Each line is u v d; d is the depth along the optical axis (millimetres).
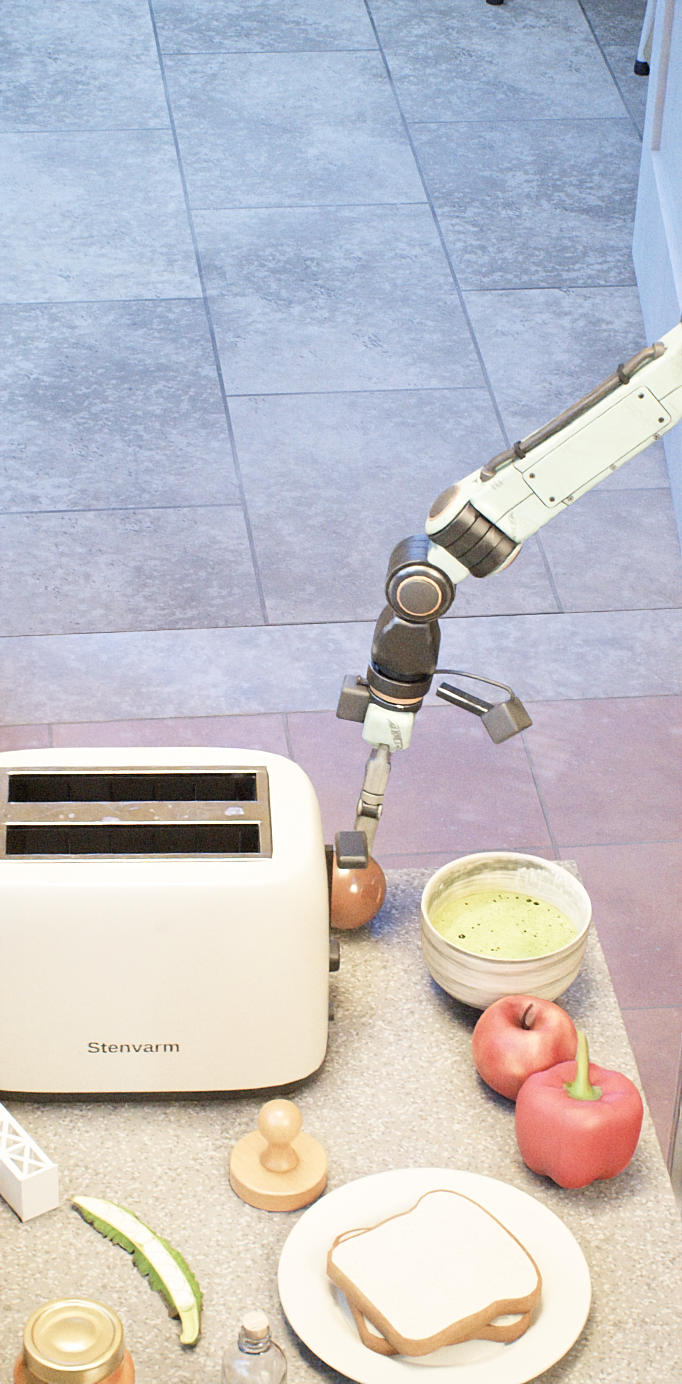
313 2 5918
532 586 4360
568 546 4444
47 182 5291
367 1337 1992
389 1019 2265
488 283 5057
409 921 2354
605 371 4843
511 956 2262
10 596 4298
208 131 5465
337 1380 1990
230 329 4910
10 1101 2184
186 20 5834
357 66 5698
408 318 4957
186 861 2100
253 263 5085
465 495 2141
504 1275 2020
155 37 5769
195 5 5889
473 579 4369
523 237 5188
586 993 2295
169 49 5730
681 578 4388
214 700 4120
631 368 2099
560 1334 2006
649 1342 2024
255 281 5037
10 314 4925
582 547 4443
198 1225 2095
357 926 2328
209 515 4479
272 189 5297
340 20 5856
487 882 2313
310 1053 2182
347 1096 2199
